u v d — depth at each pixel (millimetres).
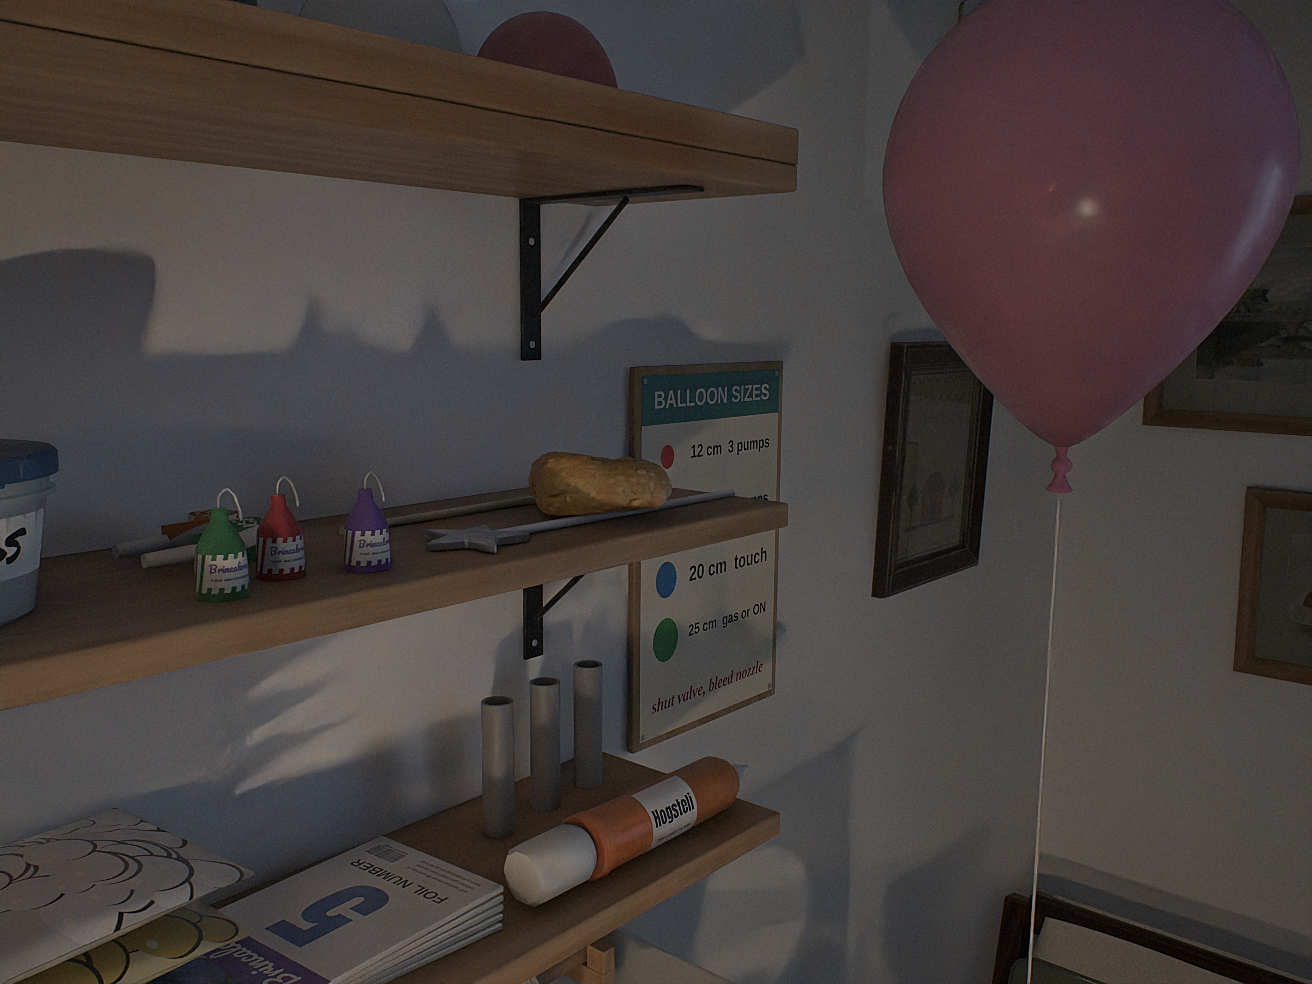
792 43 1354
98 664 567
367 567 729
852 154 1478
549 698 1044
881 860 1747
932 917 1908
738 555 1361
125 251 793
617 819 938
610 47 1127
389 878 881
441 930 821
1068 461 801
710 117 880
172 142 721
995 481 1915
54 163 752
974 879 2024
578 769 1114
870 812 1704
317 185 899
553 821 1040
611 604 1215
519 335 1076
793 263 1403
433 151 751
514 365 1076
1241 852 2006
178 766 862
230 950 780
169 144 730
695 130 868
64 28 525
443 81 688
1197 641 2015
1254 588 1924
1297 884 1952
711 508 985
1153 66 649
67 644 569
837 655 1582
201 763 876
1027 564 2055
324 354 920
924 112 724
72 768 802
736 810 1066
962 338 768
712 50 1245
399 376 978
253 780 912
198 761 874
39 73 520
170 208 813
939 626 1813
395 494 987
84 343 778
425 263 986
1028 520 2038
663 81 1191
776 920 1534
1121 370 729
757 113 1317
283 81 610
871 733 1680
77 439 781
